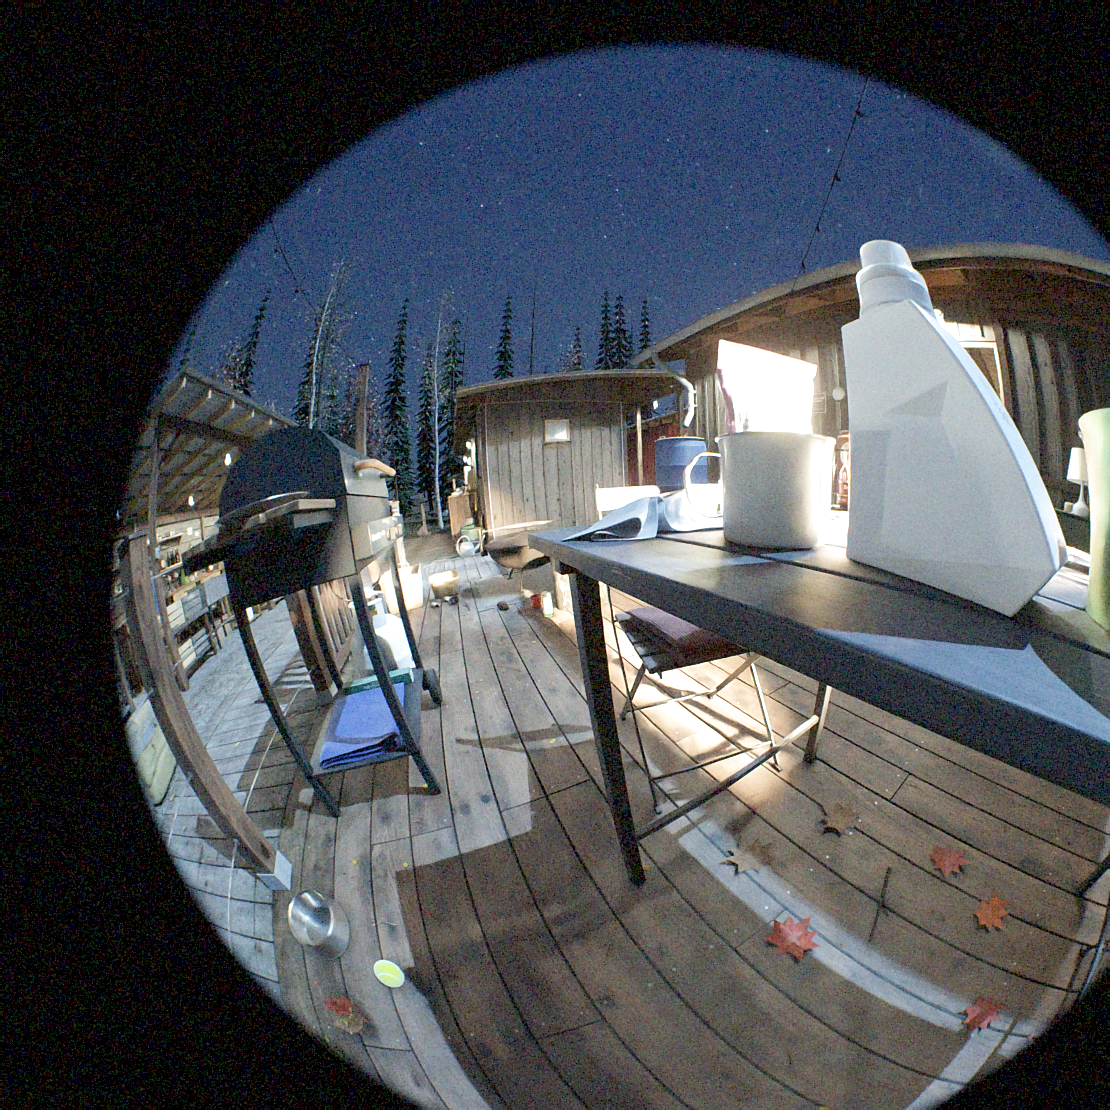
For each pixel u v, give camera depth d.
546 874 0.609
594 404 5.028
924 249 0.926
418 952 0.323
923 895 0.456
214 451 1.203
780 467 0.213
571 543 0.294
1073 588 0.144
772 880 0.595
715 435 3.713
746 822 0.762
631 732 1.123
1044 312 0.697
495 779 0.881
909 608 0.125
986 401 0.092
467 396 3.905
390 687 0.667
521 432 4.528
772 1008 0.306
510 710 1.223
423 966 0.296
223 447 1.325
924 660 0.086
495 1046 0.175
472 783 0.852
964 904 0.386
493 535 4.735
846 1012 0.257
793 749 1.004
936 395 0.117
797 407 0.398
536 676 1.466
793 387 0.395
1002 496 0.097
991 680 0.071
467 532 4.568
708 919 0.518
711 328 2.683
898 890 0.492
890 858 0.580
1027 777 0.640
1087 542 0.821
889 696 0.092
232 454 1.695
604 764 0.471
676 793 0.869
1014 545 0.096
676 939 0.475
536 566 2.779
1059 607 0.114
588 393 4.912
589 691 0.433
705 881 0.609
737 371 0.377
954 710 0.074
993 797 0.634
